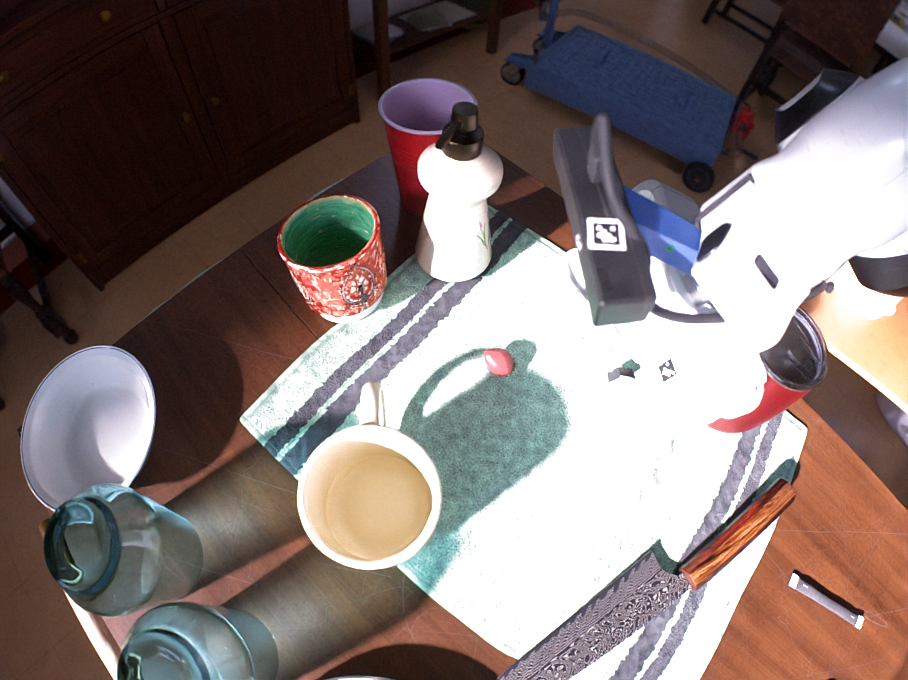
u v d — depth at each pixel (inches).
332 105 60.57
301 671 11.32
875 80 6.66
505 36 82.40
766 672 11.35
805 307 22.41
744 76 85.22
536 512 13.81
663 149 63.47
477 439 14.83
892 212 7.01
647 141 64.10
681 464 14.64
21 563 34.86
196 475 13.81
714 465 14.65
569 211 10.21
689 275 12.23
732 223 9.32
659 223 9.81
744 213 9.36
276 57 48.58
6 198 45.60
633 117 62.37
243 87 48.30
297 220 14.94
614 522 13.19
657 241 9.86
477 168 13.17
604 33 86.87
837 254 8.54
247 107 50.75
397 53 77.19
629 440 14.66
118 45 33.56
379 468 13.91
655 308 10.06
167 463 13.90
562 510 13.83
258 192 59.30
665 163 66.63
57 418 13.51
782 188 8.76
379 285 15.63
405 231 18.81
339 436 11.38
